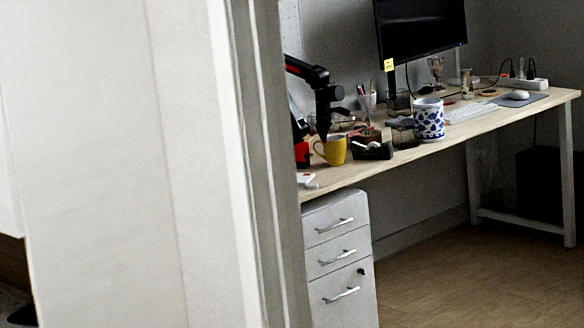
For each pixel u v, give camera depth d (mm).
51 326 2663
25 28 2517
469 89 5597
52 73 2572
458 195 6222
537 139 6156
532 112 5372
